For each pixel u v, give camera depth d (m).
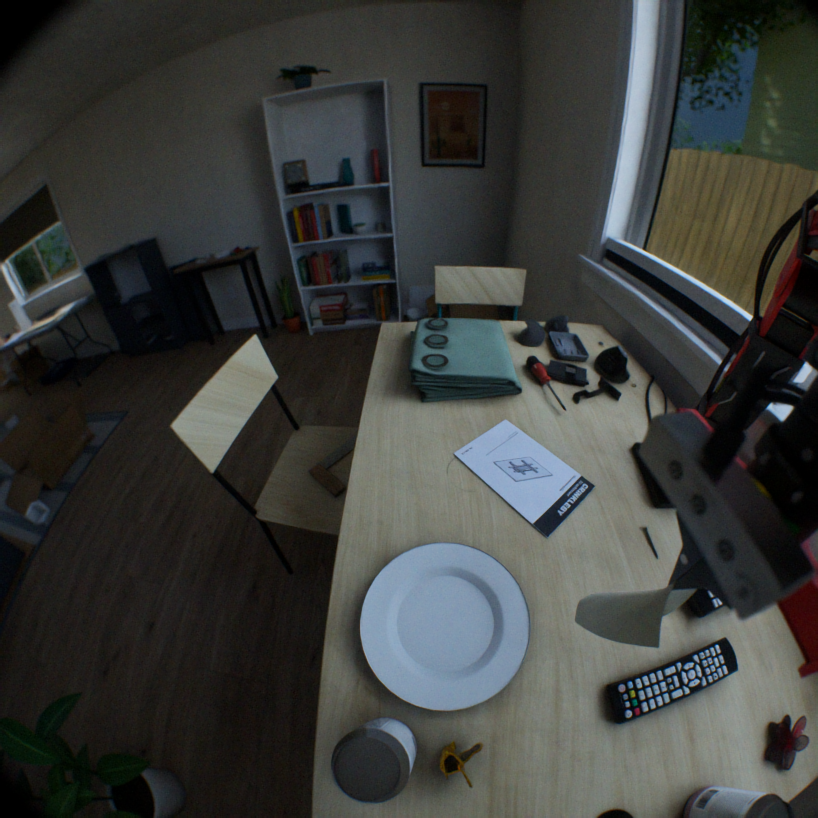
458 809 0.187
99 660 0.673
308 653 0.863
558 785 0.197
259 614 0.945
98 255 1.878
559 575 0.382
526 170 1.600
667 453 0.114
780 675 0.216
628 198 0.836
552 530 0.430
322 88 1.232
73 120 0.953
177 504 1.264
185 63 1.021
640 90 0.568
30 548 0.910
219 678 0.755
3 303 1.800
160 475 1.388
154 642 0.794
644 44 0.452
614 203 0.855
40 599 0.753
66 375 2.337
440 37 1.188
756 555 0.068
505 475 0.505
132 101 1.078
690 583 0.162
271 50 1.127
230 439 0.680
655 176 0.733
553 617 0.342
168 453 1.506
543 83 1.092
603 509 0.453
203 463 0.594
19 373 2.093
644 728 0.226
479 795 0.198
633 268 0.836
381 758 0.164
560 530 0.432
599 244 0.977
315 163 1.750
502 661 0.297
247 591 1.003
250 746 0.610
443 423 0.601
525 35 1.088
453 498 0.478
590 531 0.427
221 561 1.081
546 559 0.400
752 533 0.073
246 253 1.964
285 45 1.121
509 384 0.626
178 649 0.798
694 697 0.237
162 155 1.470
